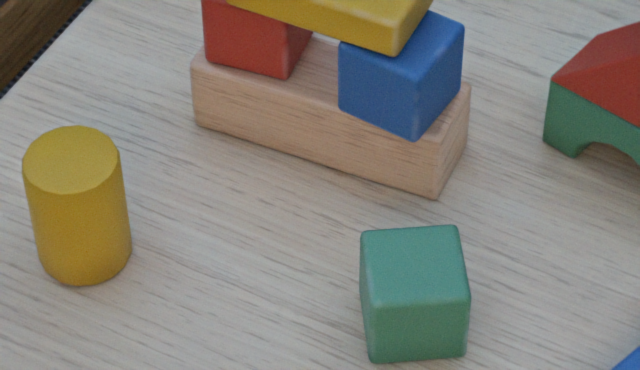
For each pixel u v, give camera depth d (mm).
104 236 689
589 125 733
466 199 740
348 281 709
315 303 701
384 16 673
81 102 783
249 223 732
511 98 782
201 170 753
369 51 688
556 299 702
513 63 797
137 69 798
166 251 721
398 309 653
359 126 723
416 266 663
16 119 776
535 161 755
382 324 659
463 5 826
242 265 716
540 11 822
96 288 708
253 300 703
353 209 736
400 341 668
